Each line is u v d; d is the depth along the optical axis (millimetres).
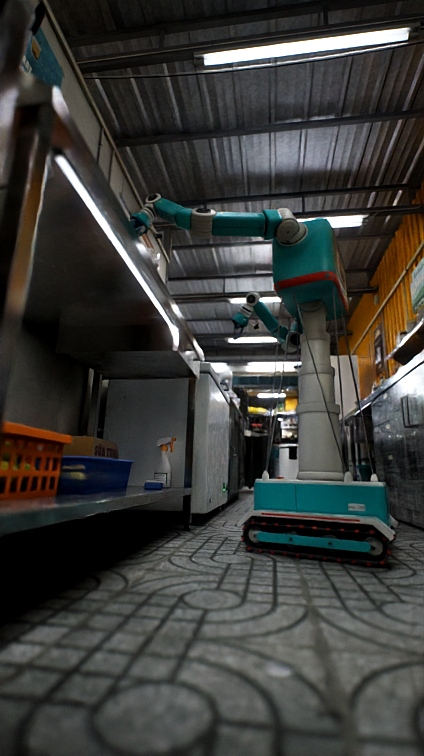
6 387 539
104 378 1931
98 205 833
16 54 529
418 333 3062
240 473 3994
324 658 539
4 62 504
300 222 1457
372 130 2998
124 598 774
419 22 2009
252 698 437
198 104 2817
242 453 4222
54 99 613
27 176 597
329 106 2808
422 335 3084
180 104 2820
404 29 2021
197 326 7288
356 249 4613
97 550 1242
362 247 4571
